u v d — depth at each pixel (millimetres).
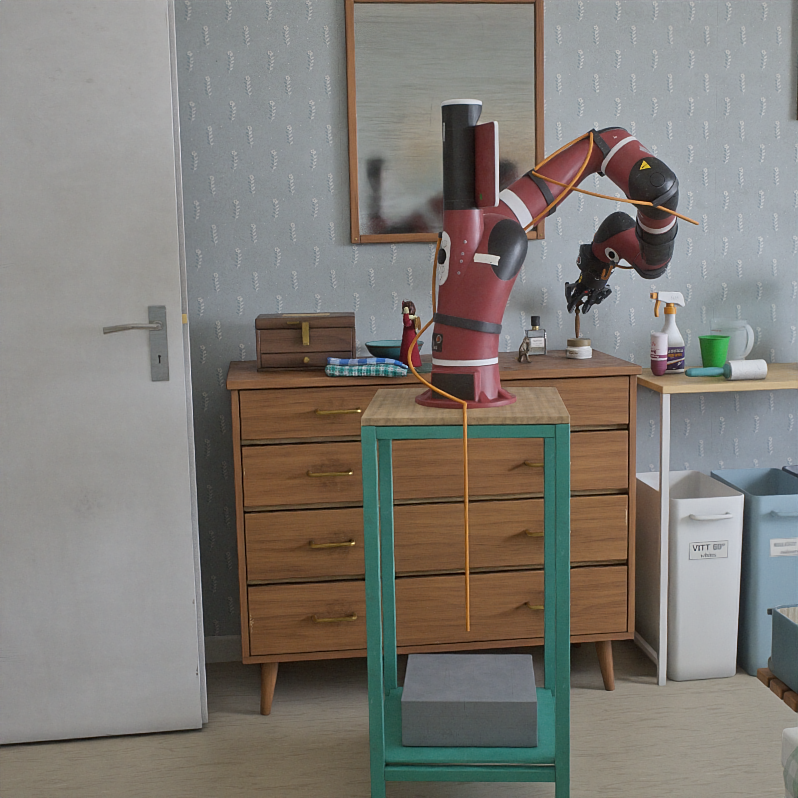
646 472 3399
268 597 2867
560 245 3273
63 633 2759
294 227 3176
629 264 3305
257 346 2926
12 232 2615
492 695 2411
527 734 2389
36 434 2685
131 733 2819
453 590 2923
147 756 2724
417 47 3137
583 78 3214
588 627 2981
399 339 3255
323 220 3183
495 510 2907
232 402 2789
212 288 3172
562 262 3280
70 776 2628
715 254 3331
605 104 3232
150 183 2647
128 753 2741
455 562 2913
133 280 2671
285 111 3129
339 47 3123
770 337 3387
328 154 3159
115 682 2796
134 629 2785
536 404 2362
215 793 2537
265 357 2931
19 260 2626
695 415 3392
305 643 2895
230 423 3230
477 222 2345
